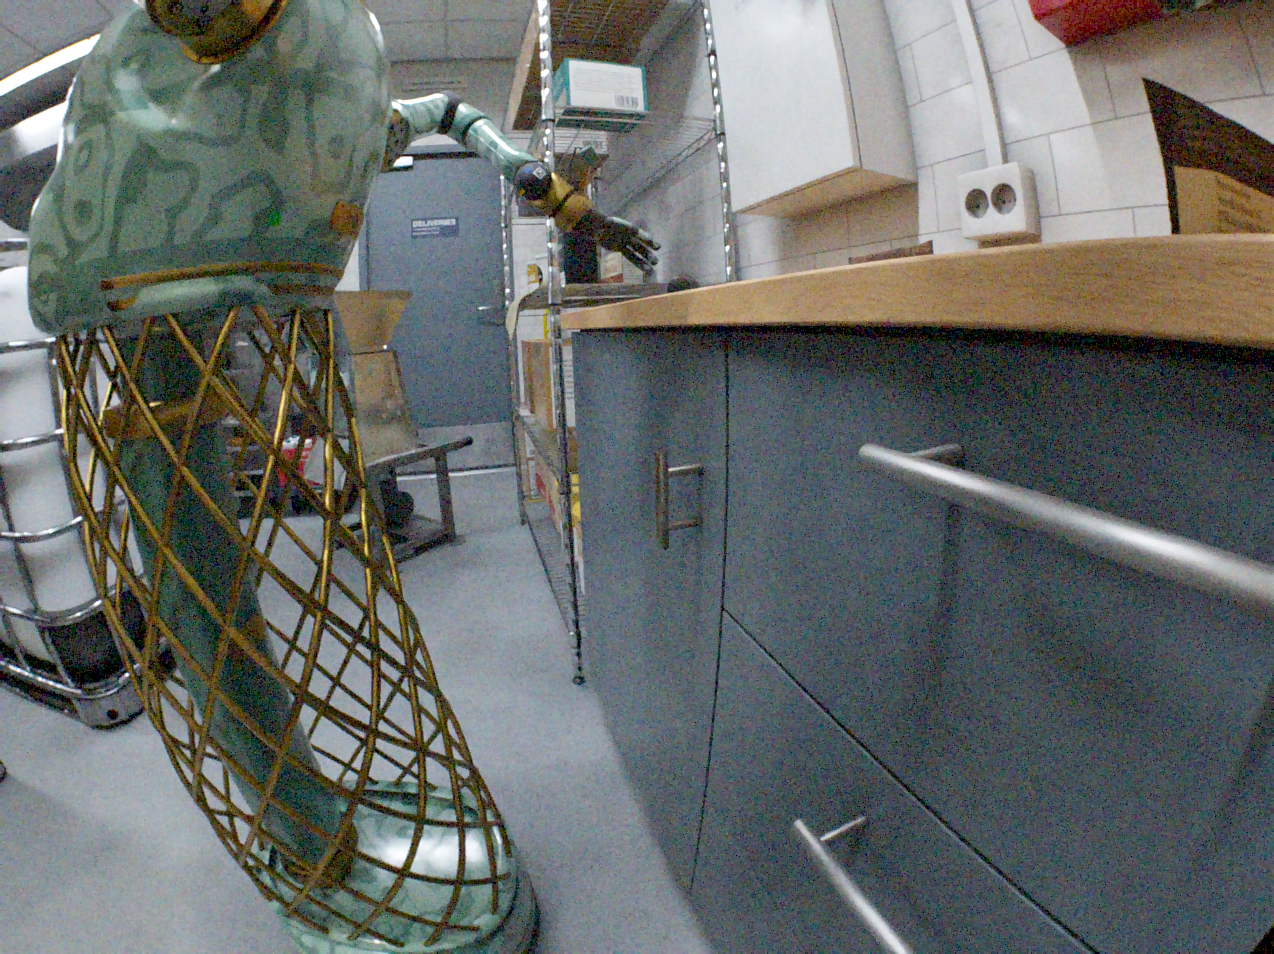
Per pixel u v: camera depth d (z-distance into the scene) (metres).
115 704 0.738
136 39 0.224
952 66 0.498
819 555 0.285
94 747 0.632
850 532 0.257
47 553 0.690
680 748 0.522
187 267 0.283
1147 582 0.093
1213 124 0.066
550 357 1.518
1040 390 0.142
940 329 0.208
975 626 0.169
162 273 0.274
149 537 0.341
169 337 0.334
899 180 0.622
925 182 0.603
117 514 0.934
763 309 0.302
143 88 0.236
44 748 0.538
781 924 0.275
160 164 0.247
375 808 0.335
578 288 1.156
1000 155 0.457
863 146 0.584
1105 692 0.100
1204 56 0.157
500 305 3.138
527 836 0.699
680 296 0.421
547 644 1.349
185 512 0.363
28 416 0.671
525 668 1.236
